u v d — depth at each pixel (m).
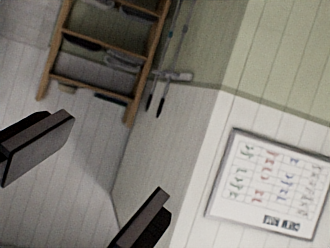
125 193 3.019
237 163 1.782
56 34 3.003
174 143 2.158
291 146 1.854
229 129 1.767
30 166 0.161
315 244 1.961
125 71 3.509
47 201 3.497
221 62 1.814
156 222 0.151
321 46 1.822
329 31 1.821
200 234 1.802
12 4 3.209
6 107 3.311
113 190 3.562
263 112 1.796
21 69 3.299
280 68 1.787
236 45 1.722
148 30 3.509
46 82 3.318
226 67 1.734
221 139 1.764
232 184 1.790
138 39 3.498
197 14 2.497
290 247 1.928
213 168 1.773
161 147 2.396
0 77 3.268
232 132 1.758
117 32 3.447
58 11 3.308
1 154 0.141
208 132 1.745
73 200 3.551
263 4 1.726
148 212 0.147
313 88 1.841
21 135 0.146
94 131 3.514
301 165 1.863
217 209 1.789
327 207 1.948
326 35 1.820
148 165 2.578
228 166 1.773
